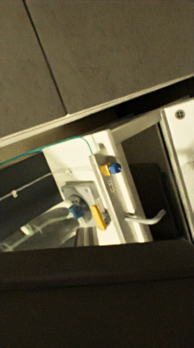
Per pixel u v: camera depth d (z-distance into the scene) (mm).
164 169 807
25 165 700
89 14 308
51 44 263
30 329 63
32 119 241
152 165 794
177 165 742
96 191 628
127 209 581
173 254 91
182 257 89
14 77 230
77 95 285
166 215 810
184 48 499
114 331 61
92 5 313
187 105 657
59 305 71
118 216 556
